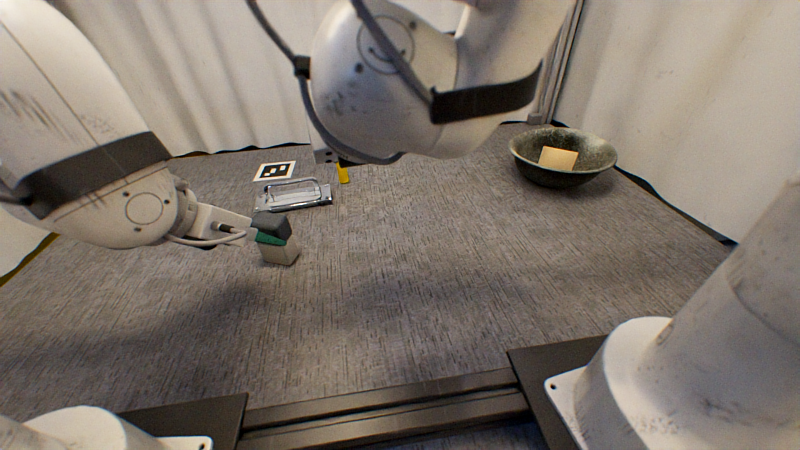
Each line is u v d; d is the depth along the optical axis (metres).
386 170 0.708
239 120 0.813
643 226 0.513
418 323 0.391
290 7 0.661
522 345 0.361
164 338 0.393
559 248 0.483
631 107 0.626
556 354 0.304
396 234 0.529
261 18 0.154
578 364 0.295
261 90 0.764
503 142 0.792
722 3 0.455
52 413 0.213
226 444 0.258
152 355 0.375
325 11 0.678
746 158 0.442
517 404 0.276
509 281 0.437
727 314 0.149
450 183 0.650
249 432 0.276
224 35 0.675
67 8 0.611
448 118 0.171
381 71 0.152
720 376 0.155
